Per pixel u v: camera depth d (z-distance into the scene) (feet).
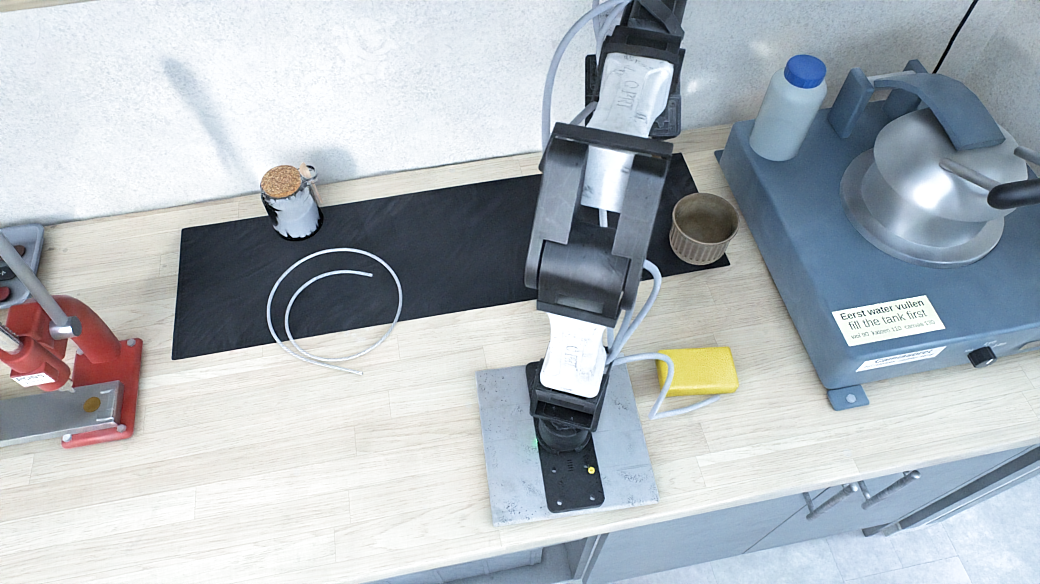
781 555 5.506
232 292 3.332
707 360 3.019
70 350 3.175
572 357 2.198
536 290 3.325
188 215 3.592
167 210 3.611
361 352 3.140
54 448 2.925
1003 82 3.760
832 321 2.856
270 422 2.980
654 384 3.060
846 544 5.547
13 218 3.529
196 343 3.184
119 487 2.834
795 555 5.505
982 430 2.933
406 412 3.000
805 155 3.339
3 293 3.314
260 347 3.175
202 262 3.428
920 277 2.959
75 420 2.887
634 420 2.921
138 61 2.925
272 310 3.277
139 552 2.697
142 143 3.290
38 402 2.932
